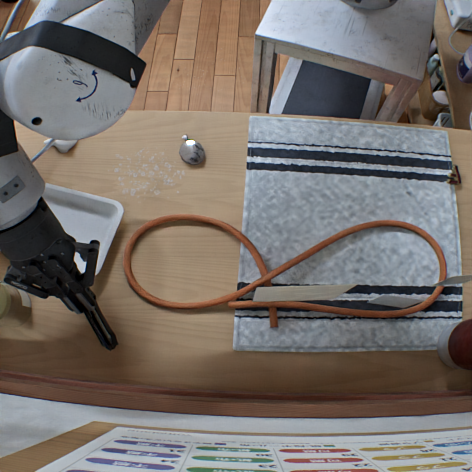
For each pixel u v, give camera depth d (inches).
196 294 27.05
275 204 28.22
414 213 28.03
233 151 29.31
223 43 71.16
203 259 27.57
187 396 22.32
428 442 11.81
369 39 35.91
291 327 26.35
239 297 26.82
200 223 28.13
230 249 27.71
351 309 26.25
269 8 36.78
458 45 51.62
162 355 26.15
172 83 69.19
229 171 28.97
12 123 16.56
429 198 28.28
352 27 36.24
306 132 29.46
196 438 12.75
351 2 36.67
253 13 72.88
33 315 26.75
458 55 51.18
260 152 29.10
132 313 26.78
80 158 29.32
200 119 29.93
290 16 36.53
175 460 9.69
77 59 13.29
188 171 28.99
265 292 20.21
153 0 14.31
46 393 20.69
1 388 20.72
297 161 28.93
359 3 36.52
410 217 27.96
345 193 28.38
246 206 28.20
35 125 13.61
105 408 20.16
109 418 17.20
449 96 49.64
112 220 27.92
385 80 36.72
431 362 25.84
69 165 29.20
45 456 8.82
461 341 22.42
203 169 29.02
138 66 14.64
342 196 28.33
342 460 10.05
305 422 19.00
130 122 29.94
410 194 28.35
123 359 26.09
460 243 27.68
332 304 26.66
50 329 26.53
